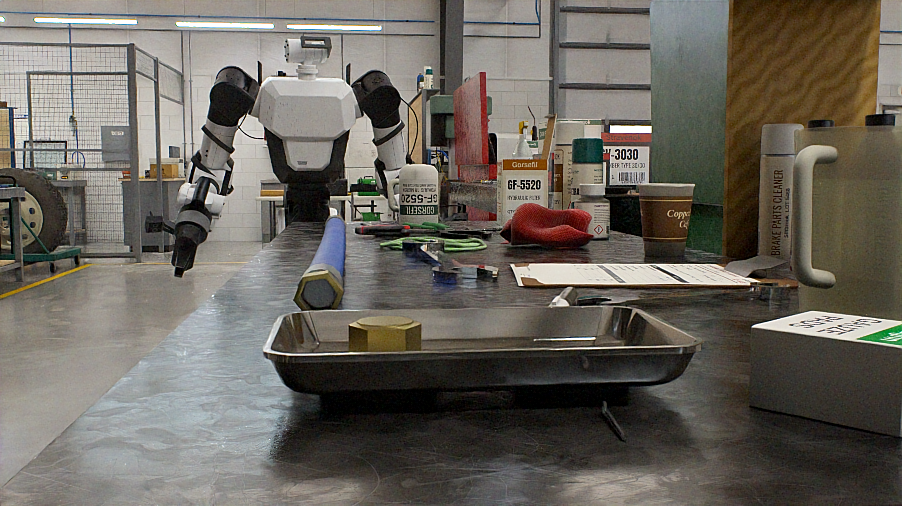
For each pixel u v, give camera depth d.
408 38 12.964
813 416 0.456
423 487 0.359
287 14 12.728
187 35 12.589
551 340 0.602
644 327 0.575
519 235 1.454
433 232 1.817
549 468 0.382
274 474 0.374
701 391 0.516
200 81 12.667
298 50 2.477
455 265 1.071
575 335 0.607
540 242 1.447
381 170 2.711
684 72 2.057
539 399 0.498
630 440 0.422
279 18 12.696
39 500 0.344
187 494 0.351
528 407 0.481
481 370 0.468
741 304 0.854
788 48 1.477
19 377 4.403
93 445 0.413
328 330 0.588
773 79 1.479
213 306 0.837
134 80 9.677
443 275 1.011
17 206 8.134
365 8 12.852
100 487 0.358
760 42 1.470
